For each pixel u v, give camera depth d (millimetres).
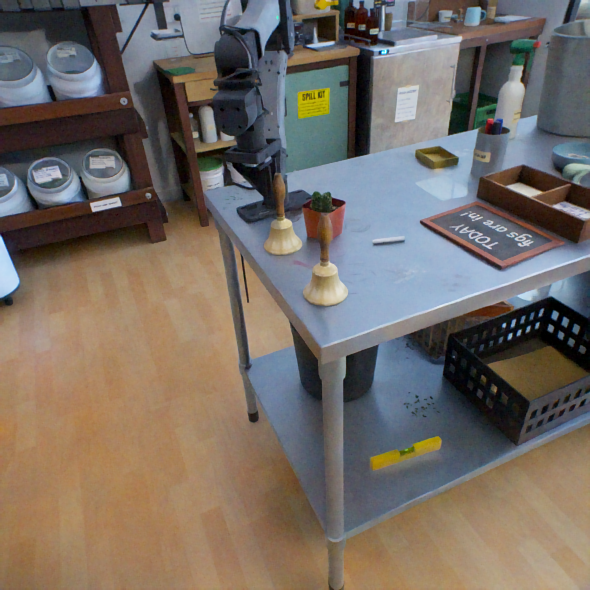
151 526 1505
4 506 1596
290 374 1597
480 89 3977
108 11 2282
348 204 1192
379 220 1115
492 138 1206
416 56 2961
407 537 1435
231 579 1369
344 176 1333
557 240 984
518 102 1420
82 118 2439
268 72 1057
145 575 1393
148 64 2957
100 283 2621
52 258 2864
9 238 2588
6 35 2637
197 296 2475
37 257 2882
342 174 1346
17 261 2856
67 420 1864
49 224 2632
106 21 2297
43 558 1453
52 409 1914
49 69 2327
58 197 2571
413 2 3418
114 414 1873
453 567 1365
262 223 1135
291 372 1604
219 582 1365
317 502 1233
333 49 2913
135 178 2707
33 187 2534
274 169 967
